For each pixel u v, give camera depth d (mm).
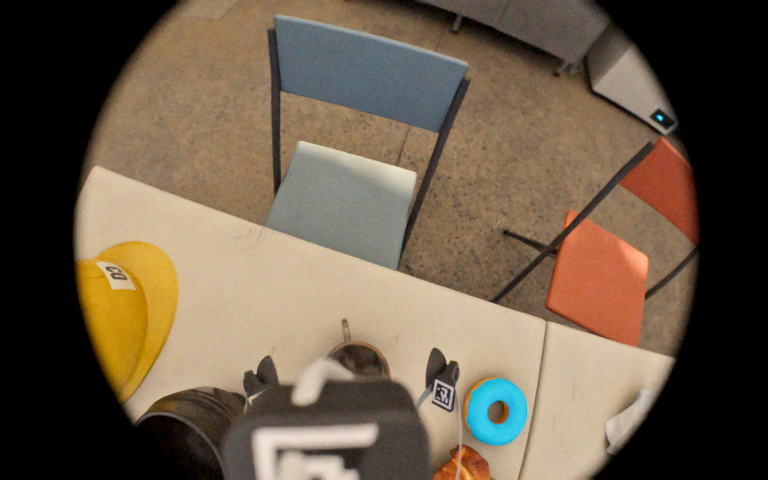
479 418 356
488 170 1448
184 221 419
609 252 844
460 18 1679
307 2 1711
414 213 777
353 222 753
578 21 1397
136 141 1228
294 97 1429
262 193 1235
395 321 417
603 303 782
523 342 434
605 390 424
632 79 1566
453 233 1303
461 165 1433
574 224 774
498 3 1489
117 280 319
